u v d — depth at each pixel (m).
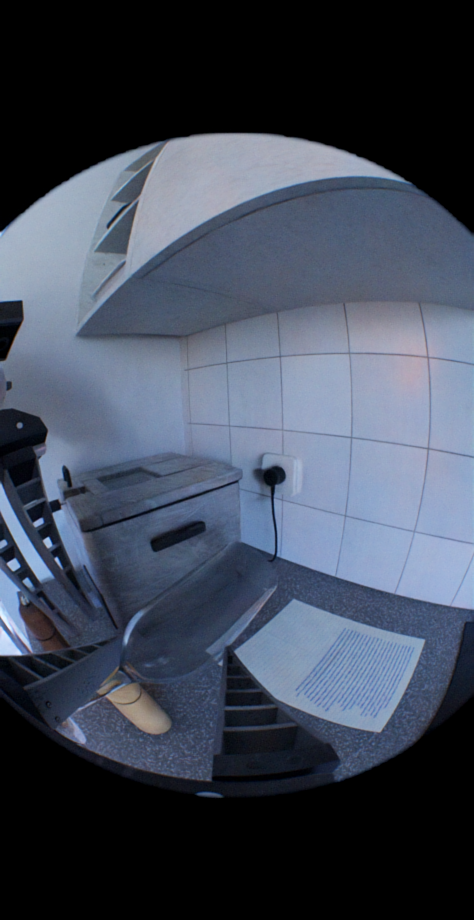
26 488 0.140
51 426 0.495
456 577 0.325
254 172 0.105
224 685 0.086
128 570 0.353
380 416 0.404
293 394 0.514
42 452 0.177
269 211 0.142
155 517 0.378
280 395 0.535
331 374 0.449
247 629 0.408
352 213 0.120
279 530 0.613
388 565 0.436
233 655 0.125
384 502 0.428
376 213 0.106
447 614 0.314
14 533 0.434
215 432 0.688
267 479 0.550
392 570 0.431
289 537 0.597
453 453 0.320
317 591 0.492
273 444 0.575
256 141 0.068
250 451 0.623
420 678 0.205
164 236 0.199
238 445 0.644
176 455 0.615
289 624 0.411
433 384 0.321
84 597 0.131
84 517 0.300
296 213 0.141
